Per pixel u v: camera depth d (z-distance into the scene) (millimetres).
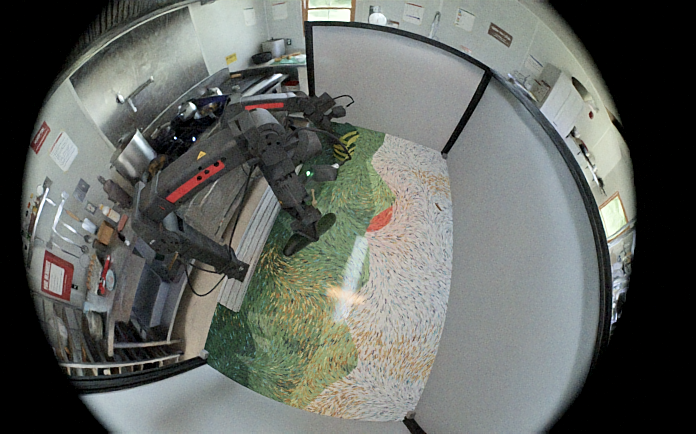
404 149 875
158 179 174
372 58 564
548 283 145
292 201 322
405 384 398
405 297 552
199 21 596
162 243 205
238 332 488
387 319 520
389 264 608
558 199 152
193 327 1109
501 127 371
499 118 375
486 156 477
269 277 585
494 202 415
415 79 584
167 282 1025
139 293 881
